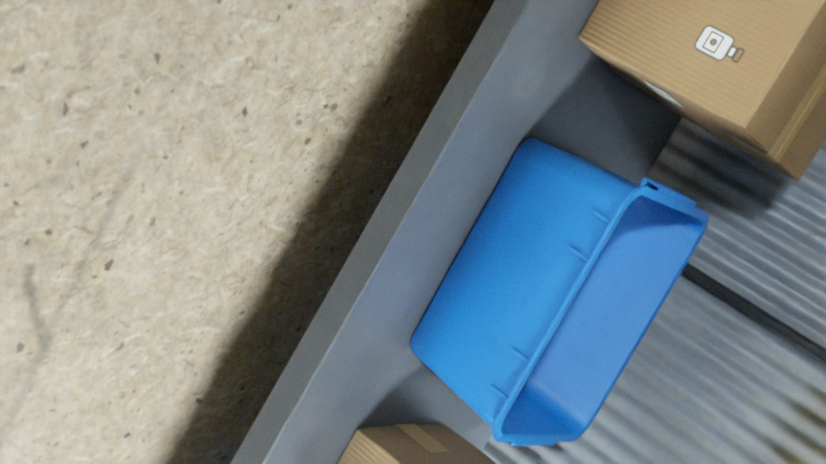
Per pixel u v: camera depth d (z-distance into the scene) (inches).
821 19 57.83
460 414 73.73
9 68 47.82
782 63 57.41
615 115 69.31
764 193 76.31
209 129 57.21
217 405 68.12
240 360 67.60
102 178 53.99
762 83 57.61
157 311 60.80
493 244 63.18
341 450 65.84
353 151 65.68
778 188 75.75
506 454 81.83
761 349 75.00
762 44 57.93
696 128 78.95
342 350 61.14
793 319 74.38
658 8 60.61
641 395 77.96
